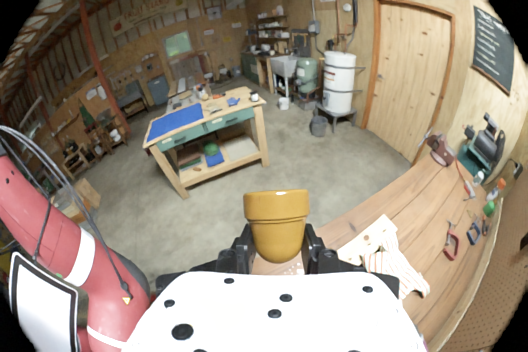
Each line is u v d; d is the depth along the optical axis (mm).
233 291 59
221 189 2039
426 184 679
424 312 314
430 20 675
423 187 672
